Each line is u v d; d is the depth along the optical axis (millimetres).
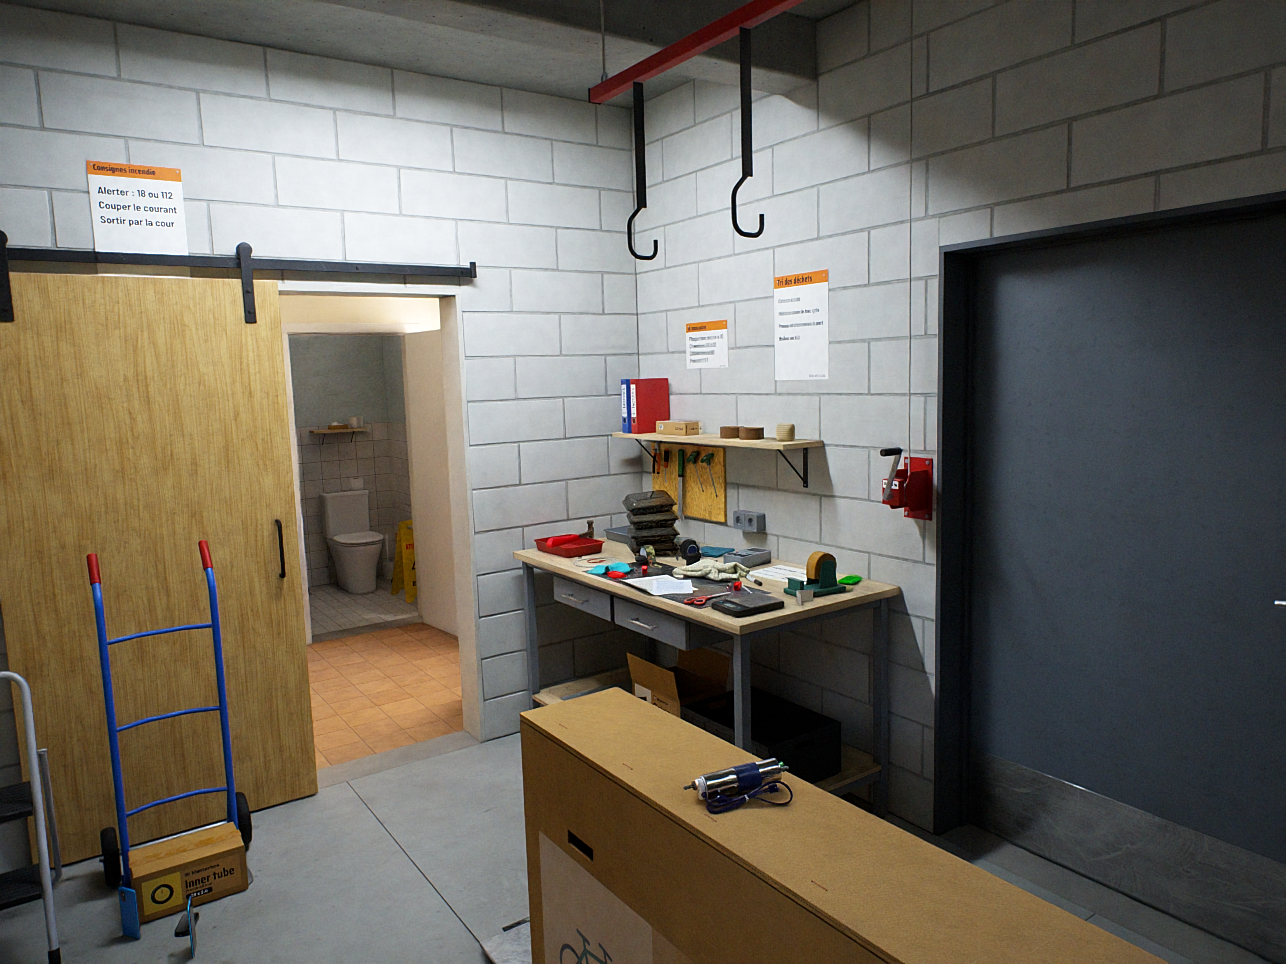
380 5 2543
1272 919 2475
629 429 4265
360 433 7612
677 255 4152
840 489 3449
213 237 3351
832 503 3491
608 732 2160
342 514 7400
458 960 2617
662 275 4264
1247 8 2188
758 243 3696
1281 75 2143
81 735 3190
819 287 3435
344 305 5795
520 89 4009
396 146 3714
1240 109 2221
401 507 7632
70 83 3060
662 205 4211
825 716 3284
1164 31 2349
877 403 3259
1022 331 2926
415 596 6869
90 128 3103
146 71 3184
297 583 3575
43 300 3020
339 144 3583
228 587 3429
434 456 5859
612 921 2000
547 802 2217
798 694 3757
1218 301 2440
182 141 3267
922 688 3213
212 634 3410
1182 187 2347
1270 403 2361
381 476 7747
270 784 3580
